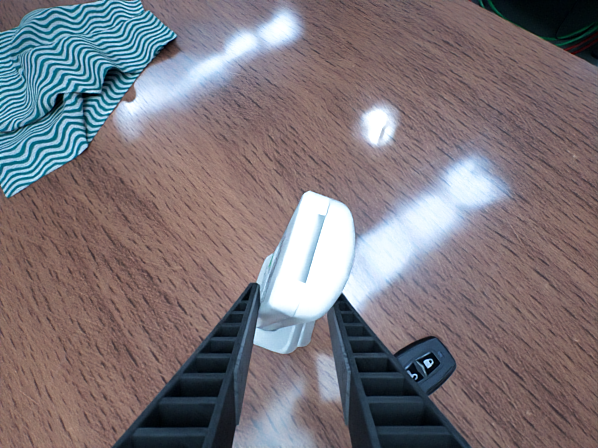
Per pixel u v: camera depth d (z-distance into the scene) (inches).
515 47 15.34
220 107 15.96
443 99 14.68
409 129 14.28
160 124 15.96
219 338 4.70
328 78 15.90
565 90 14.15
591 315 10.79
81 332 12.46
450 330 11.07
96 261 13.52
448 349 10.86
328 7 17.80
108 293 12.93
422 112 14.55
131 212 14.24
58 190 15.12
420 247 12.26
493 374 10.46
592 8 61.24
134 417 11.13
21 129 16.69
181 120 15.91
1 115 16.96
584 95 13.96
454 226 12.42
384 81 15.45
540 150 13.22
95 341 12.27
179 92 16.63
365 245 12.52
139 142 15.68
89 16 19.29
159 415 3.51
